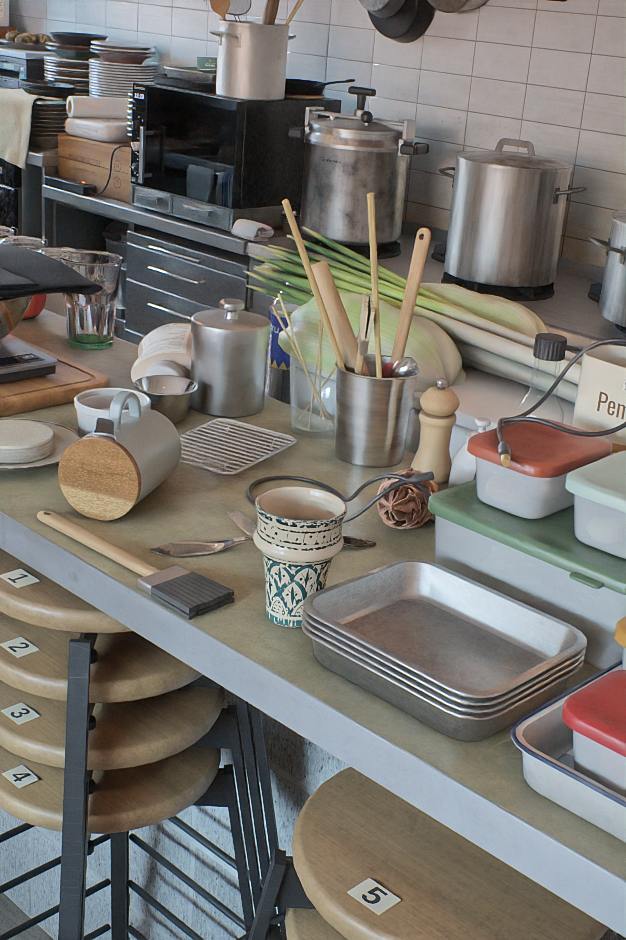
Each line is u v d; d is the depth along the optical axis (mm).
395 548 1278
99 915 1988
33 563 1260
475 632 1081
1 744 1323
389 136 3518
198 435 1504
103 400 1542
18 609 1246
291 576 1077
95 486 1274
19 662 1288
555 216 3223
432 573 1126
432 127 3888
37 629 1355
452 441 1551
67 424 1546
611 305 2961
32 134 4451
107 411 1464
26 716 1339
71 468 1276
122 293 4299
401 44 3905
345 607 1081
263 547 1071
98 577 1182
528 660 1042
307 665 1047
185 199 3893
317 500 1117
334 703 995
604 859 839
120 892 1774
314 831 1068
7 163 4485
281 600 1091
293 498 1118
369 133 3485
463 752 944
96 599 1192
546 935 971
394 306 1712
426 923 974
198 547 1240
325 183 3552
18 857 2144
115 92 4550
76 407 1486
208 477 1419
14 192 4498
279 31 3656
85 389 1631
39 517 1270
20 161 4419
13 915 2164
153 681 1282
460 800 908
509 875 1036
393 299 1723
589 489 1059
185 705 1384
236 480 1417
